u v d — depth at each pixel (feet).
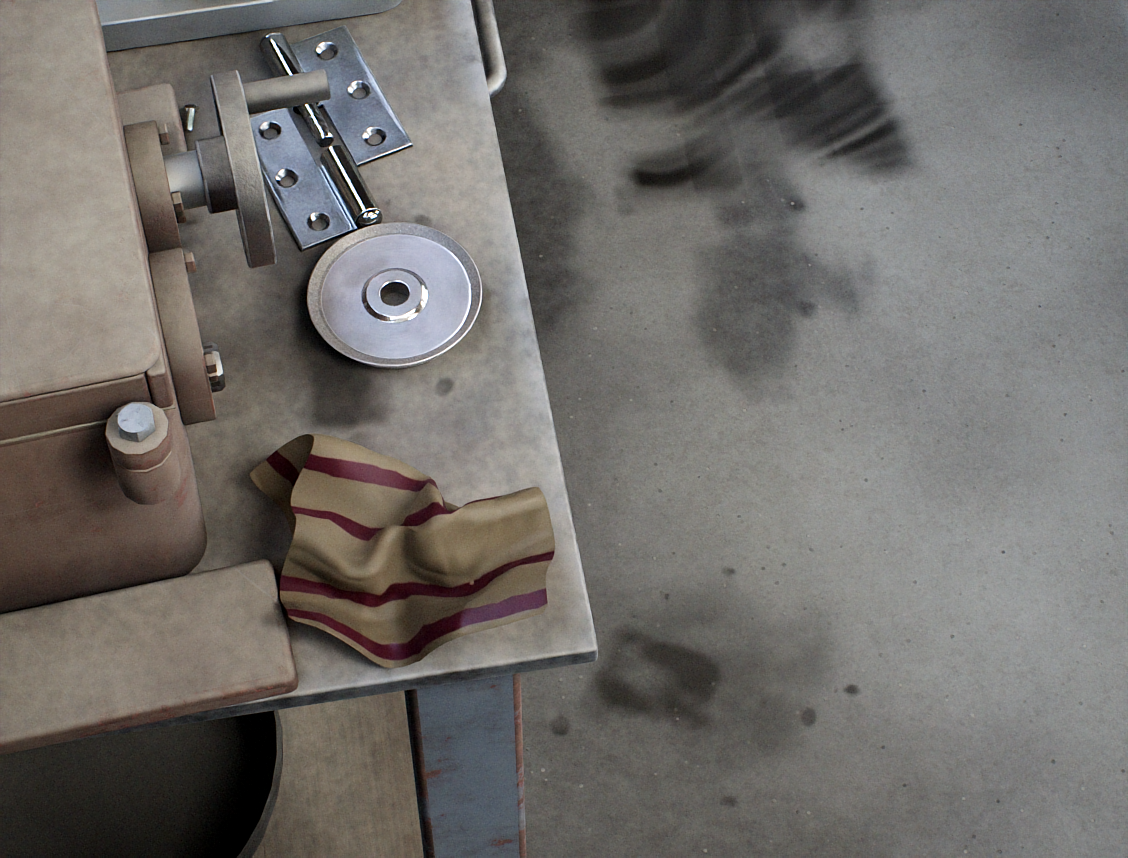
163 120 4.003
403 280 3.860
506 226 3.955
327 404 3.782
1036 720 6.630
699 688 6.672
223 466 3.732
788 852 6.442
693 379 7.170
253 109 3.737
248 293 3.890
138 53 4.132
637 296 7.315
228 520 3.686
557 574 3.641
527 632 3.593
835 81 7.714
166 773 5.745
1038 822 6.484
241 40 4.146
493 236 3.945
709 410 7.117
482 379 3.810
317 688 3.548
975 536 6.911
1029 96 7.690
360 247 3.899
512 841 4.254
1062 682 6.686
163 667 3.514
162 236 3.616
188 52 4.133
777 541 6.903
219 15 4.072
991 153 7.580
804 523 6.931
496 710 3.836
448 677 3.573
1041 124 7.636
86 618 3.552
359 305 3.844
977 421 7.099
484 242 3.939
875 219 7.455
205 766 5.754
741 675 6.696
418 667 3.565
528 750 6.586
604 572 6.854
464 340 3.846
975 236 7.424
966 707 6.649
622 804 6.509
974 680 6.689
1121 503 6.964
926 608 6.798
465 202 3.979
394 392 3.798
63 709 3.481
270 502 3.701
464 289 3.859
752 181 7.526
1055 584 6.836
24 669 3.512
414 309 3.833
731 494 6.978
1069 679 6.691
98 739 5.788
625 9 7.859
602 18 7.841
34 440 3.244
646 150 7.585
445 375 3.814
